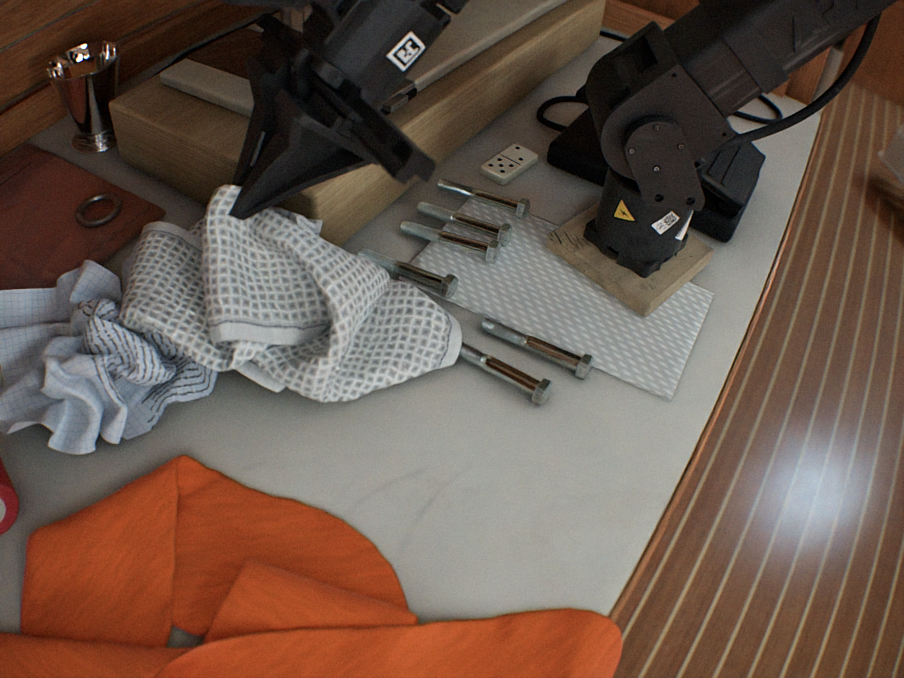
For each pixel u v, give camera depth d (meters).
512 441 0.382
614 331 0.436
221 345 0.373
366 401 0.394
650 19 0.728
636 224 0.430
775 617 1.032
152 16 0.650
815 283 1.603
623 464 0.375
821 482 1.218
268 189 0.371
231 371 0.401
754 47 0.330
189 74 0.489
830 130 2.165
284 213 0.415
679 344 0.432
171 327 0.359
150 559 0.311
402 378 0.396
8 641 0.262
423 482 0.362
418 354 0.397
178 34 0.659
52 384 0.336
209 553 0.322
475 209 0.507
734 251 0.503
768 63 0.337
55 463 0.348
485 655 0.298
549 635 0.306
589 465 0.374
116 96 0.532
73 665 0.262
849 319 1.527
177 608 0.300
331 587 0.308
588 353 0.423
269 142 0.366
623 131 0.374
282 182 0.371
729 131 0.369
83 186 0.499
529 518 0.351
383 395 0.397
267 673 0.281
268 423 0.379
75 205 0.483
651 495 0.363
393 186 0.492
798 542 1.130
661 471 0.373
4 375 0.379
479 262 0.470
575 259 0.466
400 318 0.408
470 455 0.374
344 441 0.375
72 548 0.303
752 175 0.507
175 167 0.483
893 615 1.020
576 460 0.376
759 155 0.528
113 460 0.354
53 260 0.443
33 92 0.567
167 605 0.298
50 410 0.347
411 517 0.348
